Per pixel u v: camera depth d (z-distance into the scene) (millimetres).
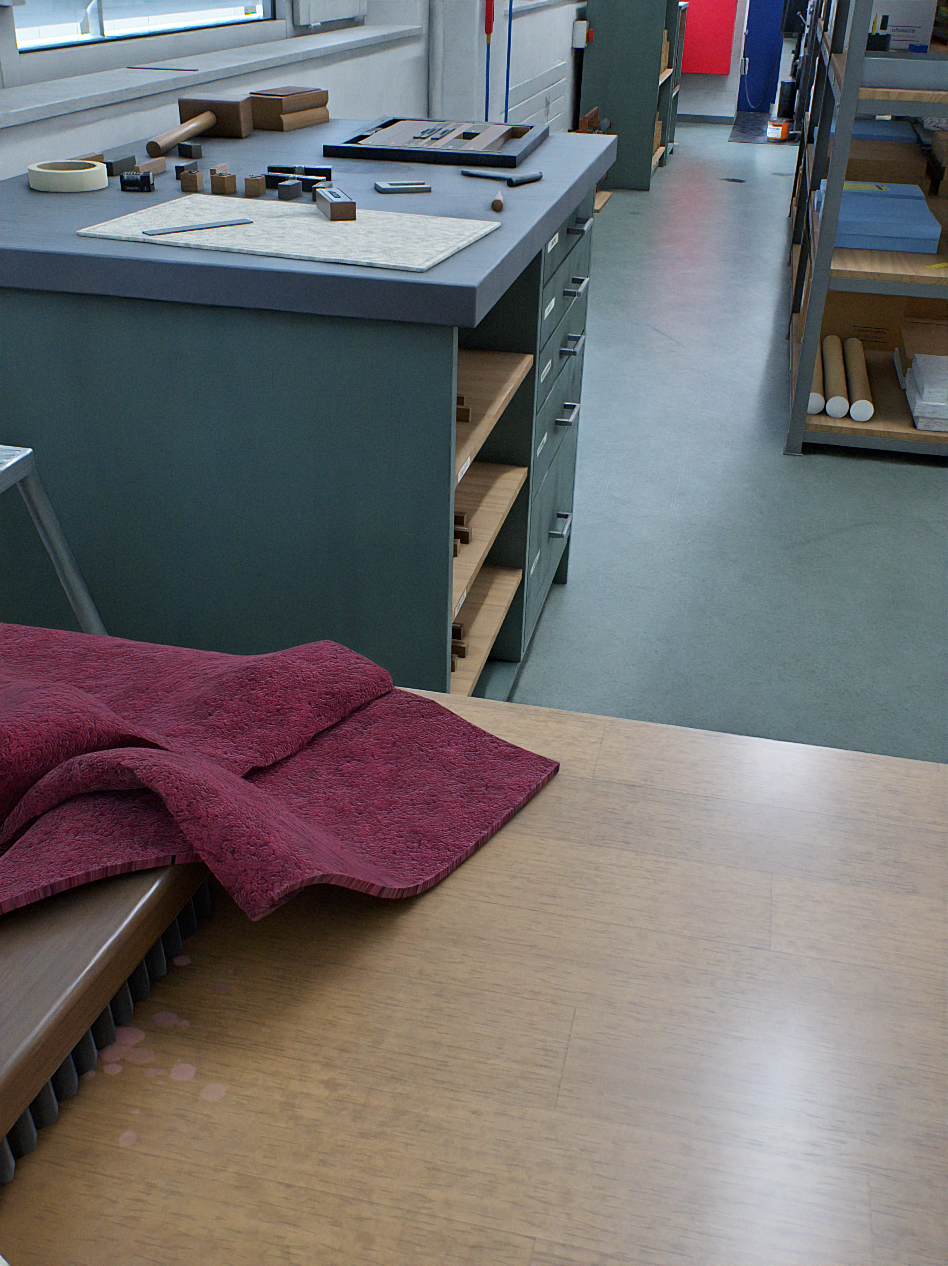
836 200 3107
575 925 448
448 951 434
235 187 1691
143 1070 385
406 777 515
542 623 2540
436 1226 342
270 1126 369
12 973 362
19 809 426
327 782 511
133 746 463
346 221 1514
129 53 2487
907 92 2969
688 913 455
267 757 514
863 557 2859
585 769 532
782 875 475
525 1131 370
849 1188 356
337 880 413
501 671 2133
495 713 569
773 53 10332
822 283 3205
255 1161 358
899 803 517
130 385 1445
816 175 4193
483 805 500
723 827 500
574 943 440
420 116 3980
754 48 10345
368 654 1547
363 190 1729
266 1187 351
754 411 3740
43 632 612
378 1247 336
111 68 2427
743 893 465
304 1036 399
